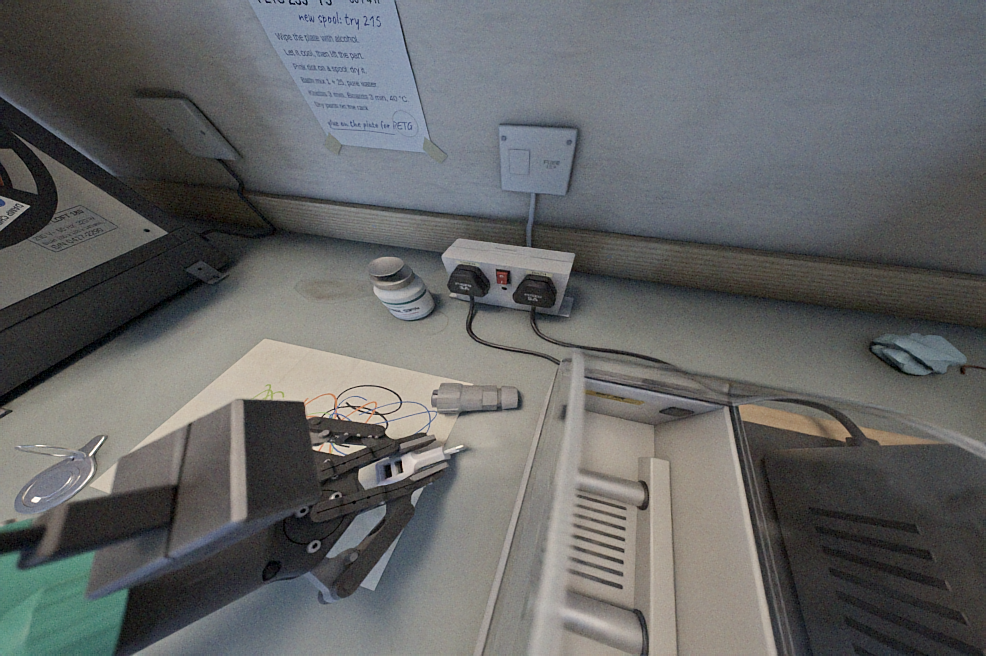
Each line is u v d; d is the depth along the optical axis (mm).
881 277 338
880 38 192
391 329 377
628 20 211
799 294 392
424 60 263
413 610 198
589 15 213
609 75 242
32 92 407
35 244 295
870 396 306
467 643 188
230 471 69
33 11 305
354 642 188
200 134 388
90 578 63
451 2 224
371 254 496
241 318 392
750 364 335
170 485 69
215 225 569
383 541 170
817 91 221
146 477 74
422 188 400
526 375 327
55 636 69
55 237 305
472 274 316
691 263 387
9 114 263
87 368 338
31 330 307
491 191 377
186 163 468
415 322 385
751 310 396
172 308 407
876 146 243
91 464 262
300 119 347
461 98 284
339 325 382
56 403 307
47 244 302
